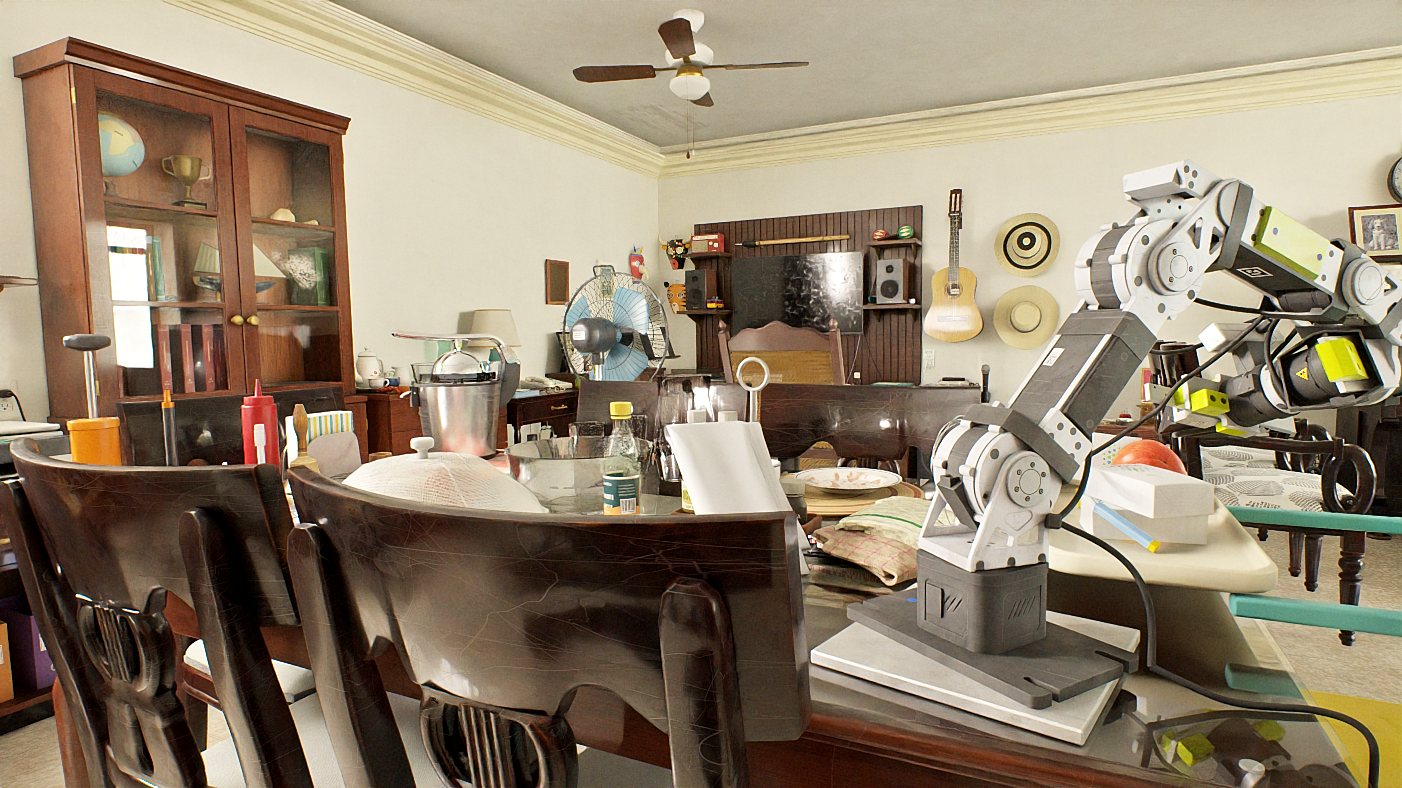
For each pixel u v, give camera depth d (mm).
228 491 656
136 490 671
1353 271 691
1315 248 677
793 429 1608
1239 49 3805
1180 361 2597
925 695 562
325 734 1004
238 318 2540
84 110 2154
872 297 4832
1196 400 803
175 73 2353
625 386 1818
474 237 4010
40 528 795
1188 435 907
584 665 490
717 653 442
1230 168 4180
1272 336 817
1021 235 4562
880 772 584
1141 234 623
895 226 4978
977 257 4799
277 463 1369
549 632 489
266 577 678
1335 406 719
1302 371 734
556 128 4528
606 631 478
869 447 1559
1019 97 4555
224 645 667
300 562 595
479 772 550
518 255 4333
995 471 596
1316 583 2849
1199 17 3405
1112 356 616
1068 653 589
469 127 3958
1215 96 4096
